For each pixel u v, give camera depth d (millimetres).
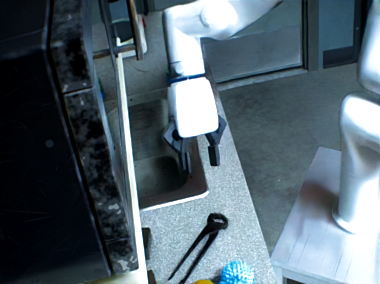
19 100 468
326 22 3111
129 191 680
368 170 1303
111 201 555
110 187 545
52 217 551
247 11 1226
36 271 590
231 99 3158
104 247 598
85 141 508
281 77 3258
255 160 2809
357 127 1234
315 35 3133
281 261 1374
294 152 2823
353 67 3270
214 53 3139
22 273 587
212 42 3096
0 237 551
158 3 2892
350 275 1327
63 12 483
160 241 1260
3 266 575
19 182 518
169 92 1193
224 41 3107
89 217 561
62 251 580
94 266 603
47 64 455
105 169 531
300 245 1402
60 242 573
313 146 2840
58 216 552
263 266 1189
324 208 1475
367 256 1359
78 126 497
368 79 1196
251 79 3261
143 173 1676
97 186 541
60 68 459
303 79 3228
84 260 595
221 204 1318
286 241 1414
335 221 1436
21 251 568
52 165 515
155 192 1618
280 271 1392
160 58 1759
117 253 599
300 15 3106
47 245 571
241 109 3090
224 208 1309
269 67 3268
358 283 1309
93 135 506
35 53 446
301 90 3159
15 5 502
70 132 504
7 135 485
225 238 1249
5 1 512
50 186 528
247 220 1278
